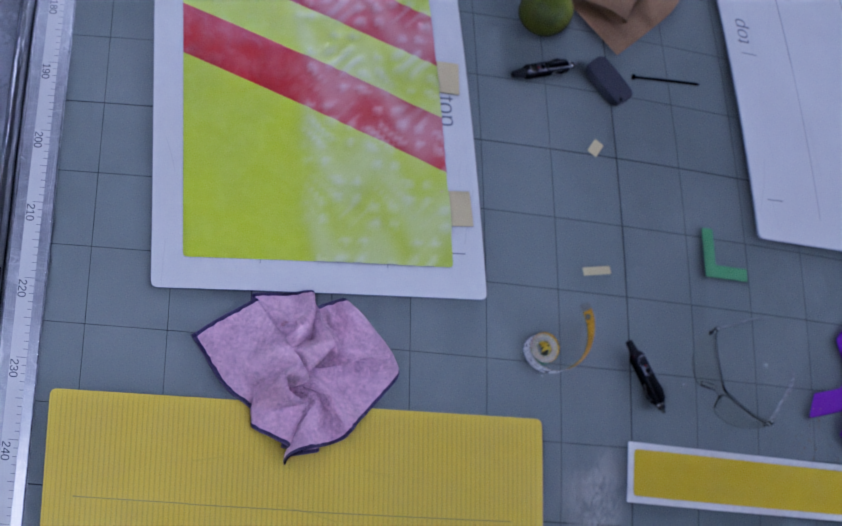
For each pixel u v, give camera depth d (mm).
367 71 1081
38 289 1039
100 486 991
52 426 1004
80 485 992
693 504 977
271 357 981
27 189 1062
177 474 993
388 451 994
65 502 989
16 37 1202
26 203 1059
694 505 977
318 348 965
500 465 989
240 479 991
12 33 2095
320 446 978
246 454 996
